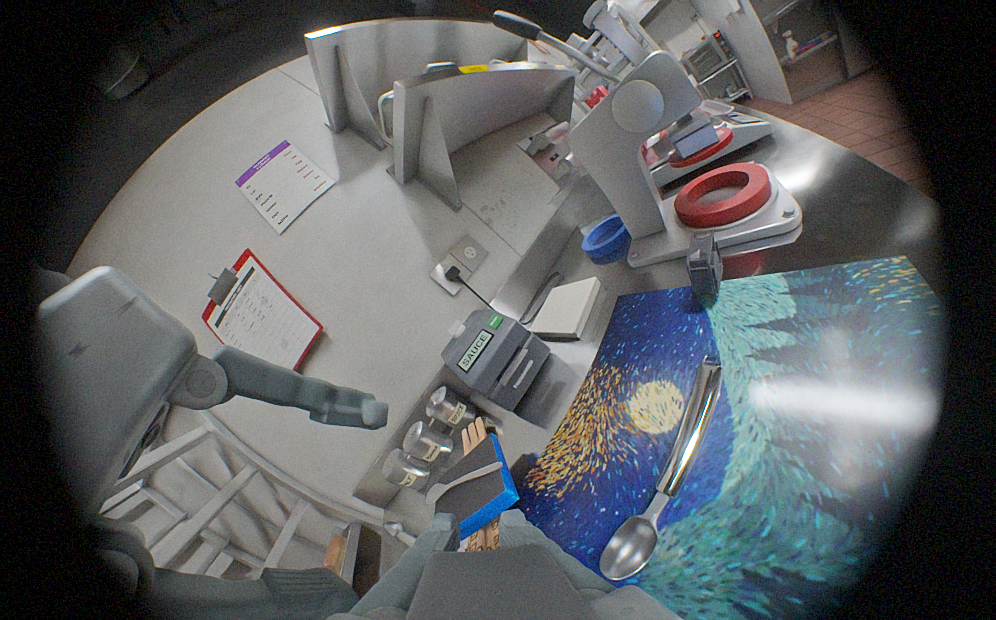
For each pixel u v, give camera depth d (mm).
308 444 307
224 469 174
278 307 293
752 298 94
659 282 219
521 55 515
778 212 75
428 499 183
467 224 519
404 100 209
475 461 200
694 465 76
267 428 264
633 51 86
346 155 380
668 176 288
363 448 365
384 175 427
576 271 449
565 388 251
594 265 397
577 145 227
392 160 436
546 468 178
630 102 130
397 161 365
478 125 464
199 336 196
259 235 285
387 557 193
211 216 208
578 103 674
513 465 217
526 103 529
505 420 299
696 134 108
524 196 611
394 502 330
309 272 348
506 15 118
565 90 593
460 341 343
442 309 478
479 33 324
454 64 290
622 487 107
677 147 136
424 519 233
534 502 153
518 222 590
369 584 201
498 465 166
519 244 584
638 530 71
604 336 250
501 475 153
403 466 306
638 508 85
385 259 427
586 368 244
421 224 467
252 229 274
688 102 90
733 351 95
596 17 71
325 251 365
